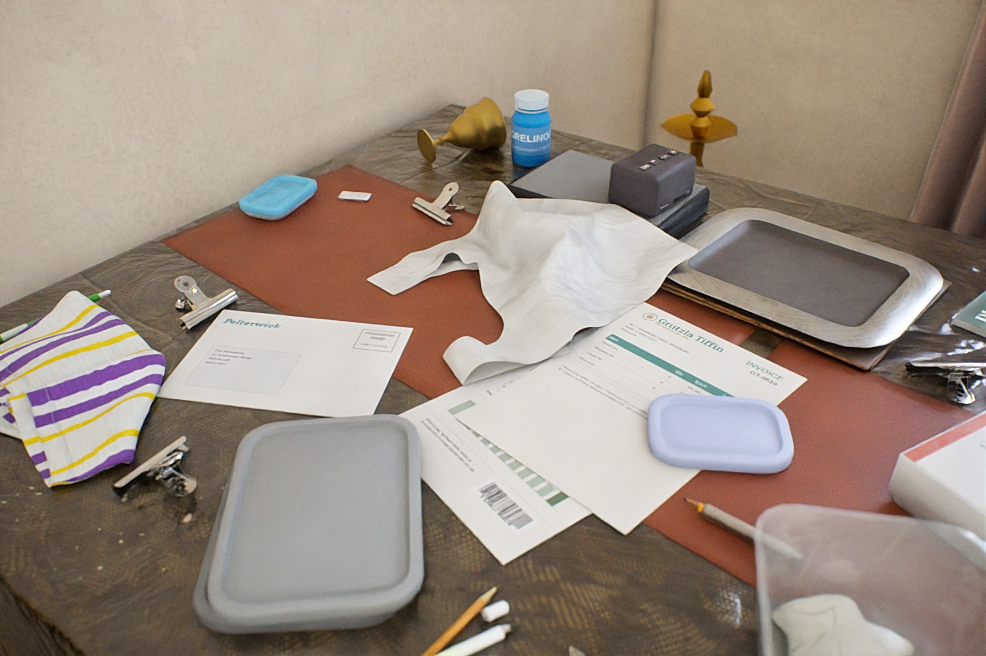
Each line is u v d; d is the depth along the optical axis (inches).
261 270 42.55
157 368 34.90
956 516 26.90
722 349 36.48
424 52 59.38
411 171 52.30
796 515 28.77
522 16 66.03
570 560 27.34
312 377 35.23
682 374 35.07
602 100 79.08
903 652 23.08
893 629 25.06
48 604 25.93
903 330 36.29
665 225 43.34
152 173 46.85
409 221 46.75
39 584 26.56
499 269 41.47
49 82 40.99
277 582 25.66
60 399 32.64
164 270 42.73
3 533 28.33
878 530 28.19
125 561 27.44
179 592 26.43
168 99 46.01
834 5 70.13
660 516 28.80
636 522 28.47
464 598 26.16
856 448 31.46
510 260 42.37
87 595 26.25
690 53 80.29
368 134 58.11
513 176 51.54
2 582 26.80
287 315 39.24
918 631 24.99
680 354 36.21
